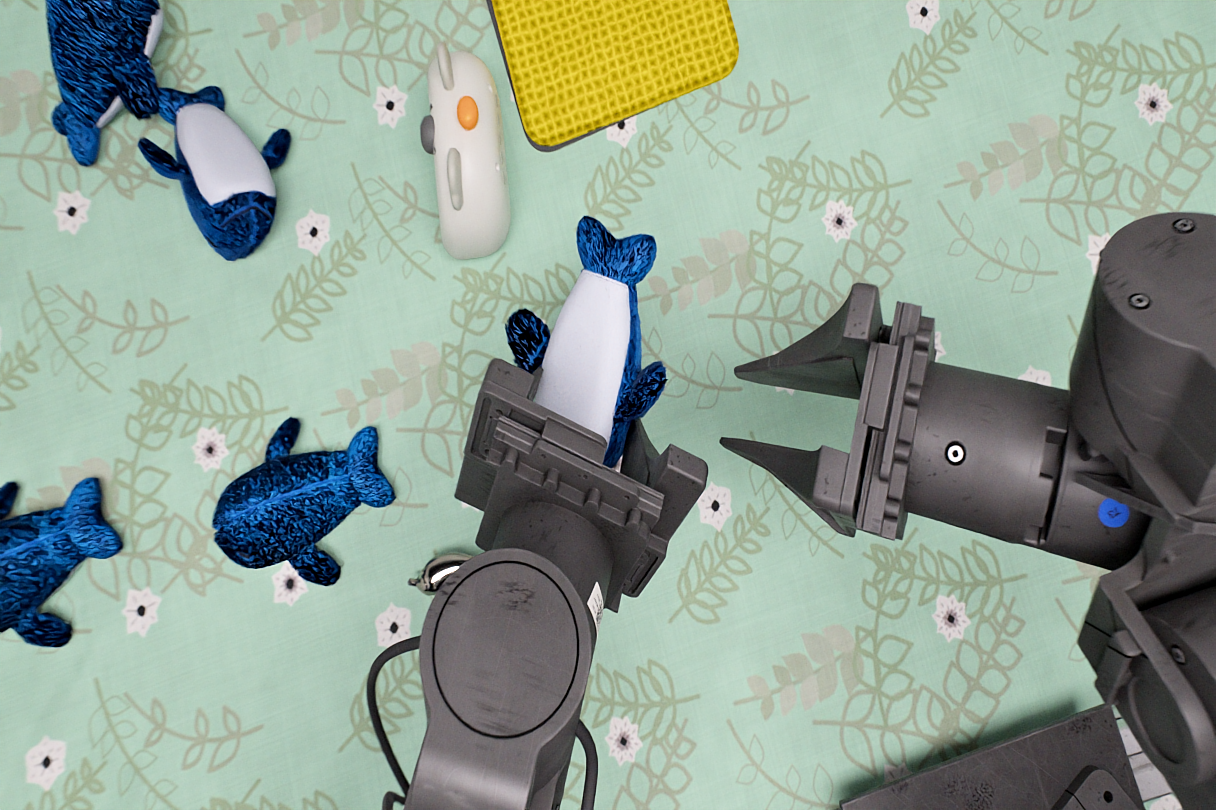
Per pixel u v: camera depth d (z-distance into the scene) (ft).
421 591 2.022
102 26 2.041
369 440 2.083
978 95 2.246
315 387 2.170
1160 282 0.952
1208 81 2.244
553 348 1.597
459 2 2.288
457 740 0.849
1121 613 1.008
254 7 2.289
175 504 2.139
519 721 0.865
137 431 2.160
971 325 2.176
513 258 2.206
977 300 2.183
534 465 1.202
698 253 2.204
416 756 2.064
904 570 2.106
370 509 2.133
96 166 2.241
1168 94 2.241
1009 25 2.267
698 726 2.066
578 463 1.176
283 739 2.071
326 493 2.002
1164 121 2.233
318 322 2.190
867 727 2.064
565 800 2.049
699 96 2.253
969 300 2.183
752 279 2.194
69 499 2.067
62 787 2.064
